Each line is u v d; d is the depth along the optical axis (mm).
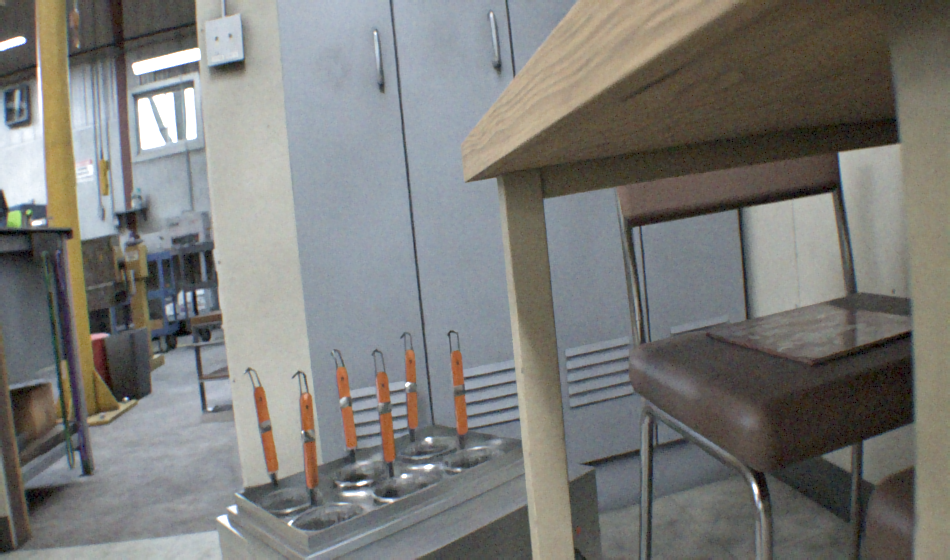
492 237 1964
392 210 1935
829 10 216
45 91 4444
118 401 5091
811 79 398
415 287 1947
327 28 1904
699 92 396
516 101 566
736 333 1011
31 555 2231
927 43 171
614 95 360
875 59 340
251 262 2345
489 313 1969
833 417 700
